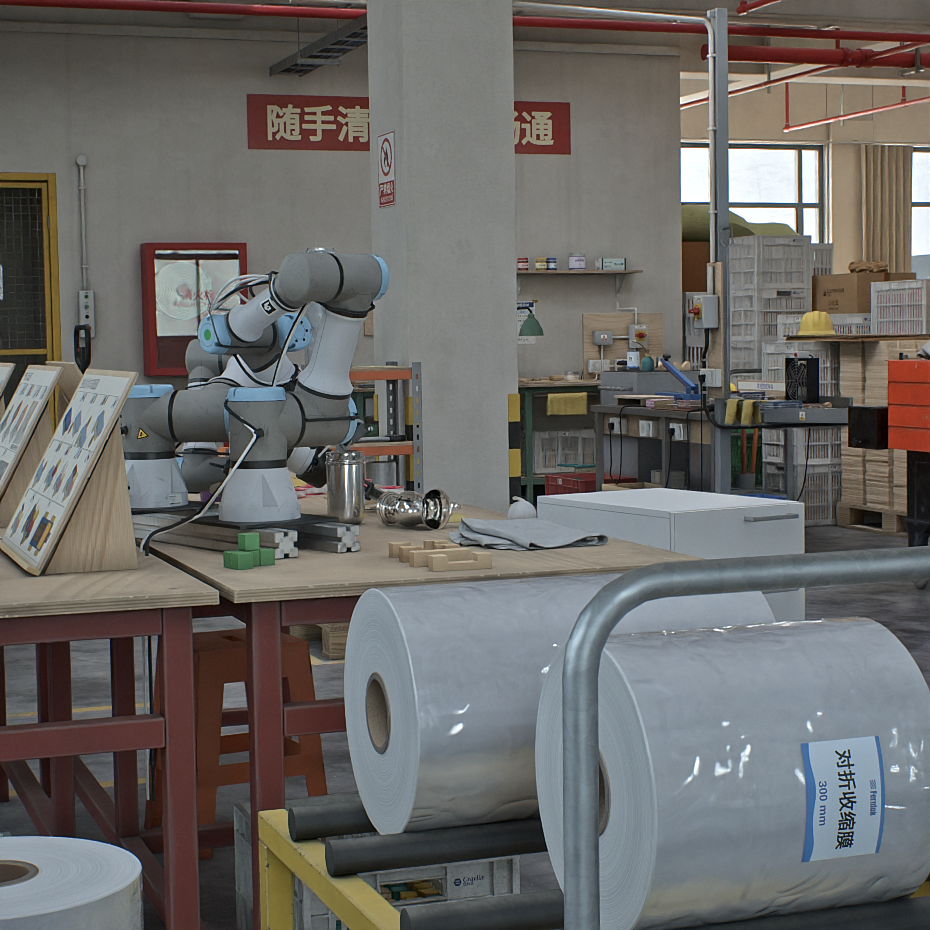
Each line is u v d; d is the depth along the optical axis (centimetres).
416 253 819.7
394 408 830.7
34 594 252.1
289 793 479.4
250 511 297.9
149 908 384.4
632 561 277.3
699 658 175.8
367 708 220.6
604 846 177.3
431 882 354.6
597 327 1325.8
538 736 191.7
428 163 819.2
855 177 1929.6
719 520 454.2
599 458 1090.6
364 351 1303.6
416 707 204.2
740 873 171.3
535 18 1191.0
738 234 1480.9
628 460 1123.7
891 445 829.3
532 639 211.3
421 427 797.6
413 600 212.7
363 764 223.6
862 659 179.8
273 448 300.1
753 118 1893.7
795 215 1925.8
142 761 518.6
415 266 819.9
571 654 147.3
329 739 543.0
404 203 818.0
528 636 211.4
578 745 147.4
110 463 275.7
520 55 1329.4
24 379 381.3
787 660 177.7
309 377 306.4
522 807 213.0
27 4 1087.2
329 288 295.7
